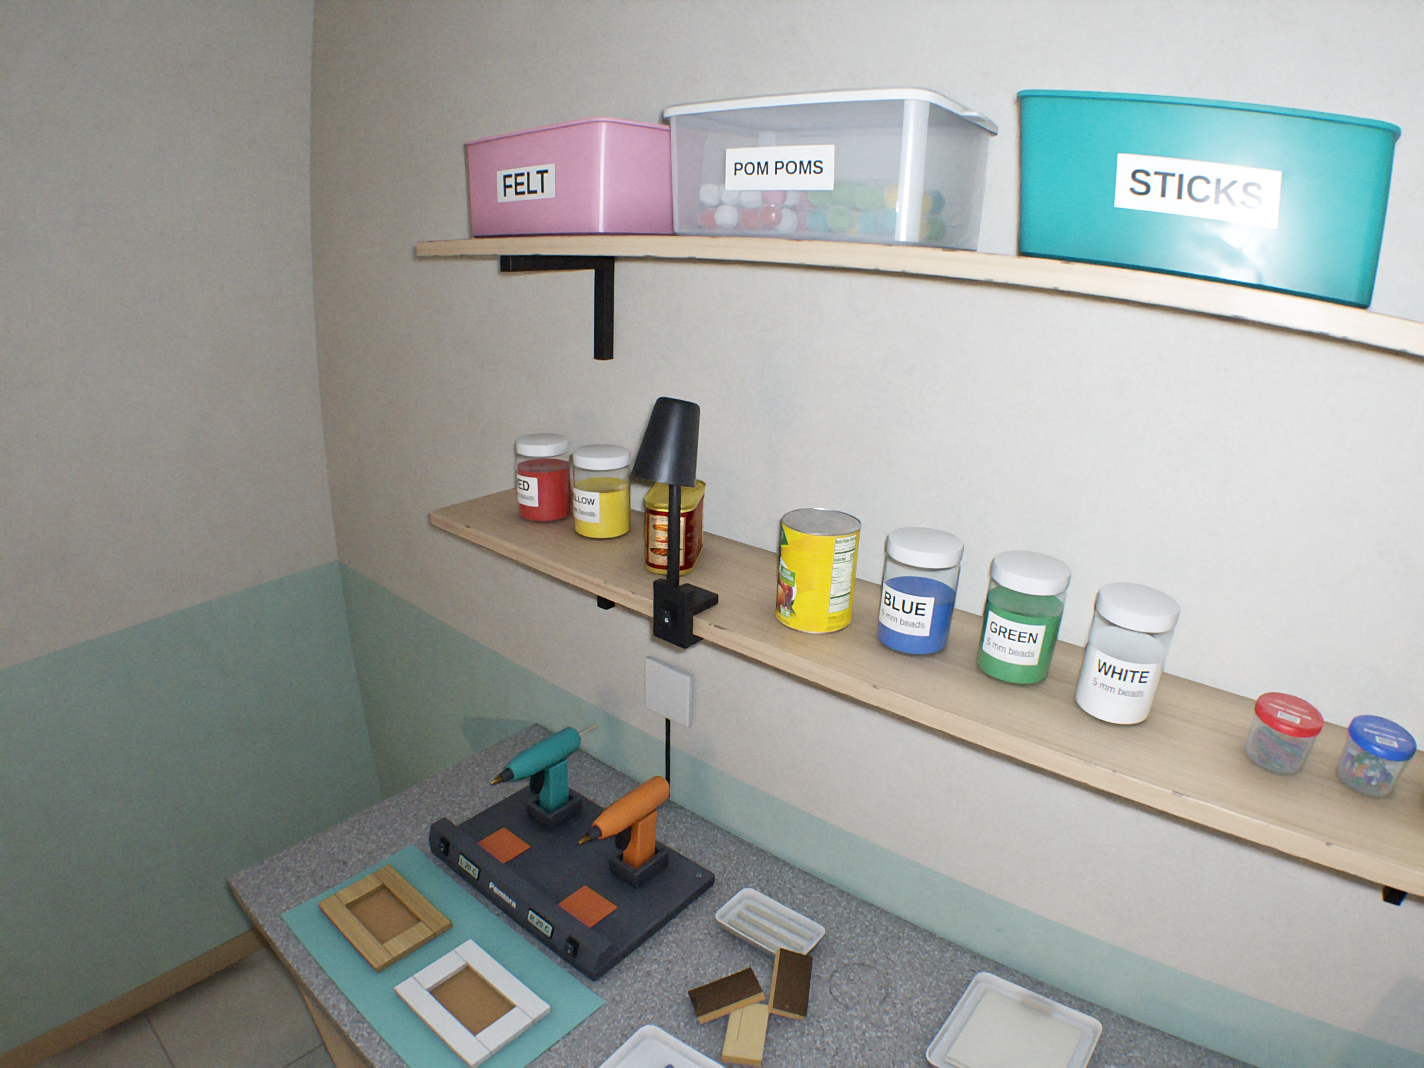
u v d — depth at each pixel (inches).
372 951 33.71
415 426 55.67
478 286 47.23
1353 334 15.12
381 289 54.58
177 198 50.10
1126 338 25.83
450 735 64.70
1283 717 20.95
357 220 54.81
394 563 62.99
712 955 36.18
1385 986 23.40
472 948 34.79
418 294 51.62
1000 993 33.40
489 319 47.30
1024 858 33.55
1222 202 16.95
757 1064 29.98
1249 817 19.32
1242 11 19.84
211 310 55.07
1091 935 32.12
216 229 53.44
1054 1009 31.91
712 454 39.04
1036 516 29.72
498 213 33.91
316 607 69.58
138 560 54.72
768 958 36.09
